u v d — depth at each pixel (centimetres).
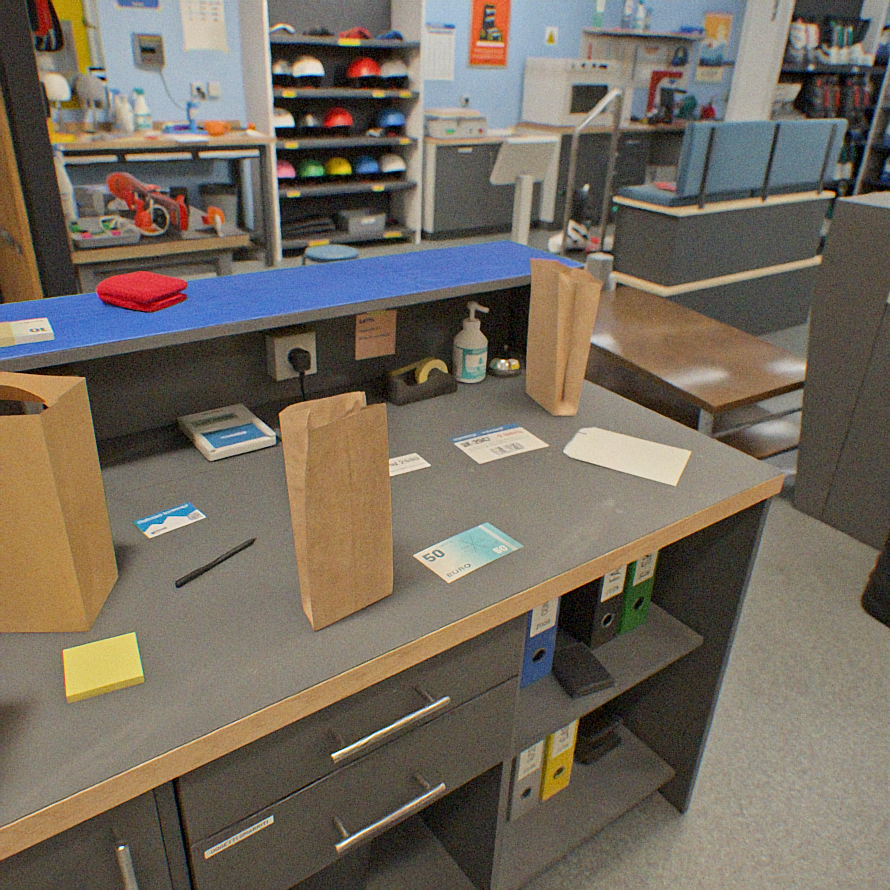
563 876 158.7
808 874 161.3
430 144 631.0
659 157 815.4
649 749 176.1
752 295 452.8
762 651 221.6
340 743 92.4
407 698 101.2
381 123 615.6
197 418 137.5
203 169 572.6
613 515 119.0
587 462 134.0
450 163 640.6
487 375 167.8
